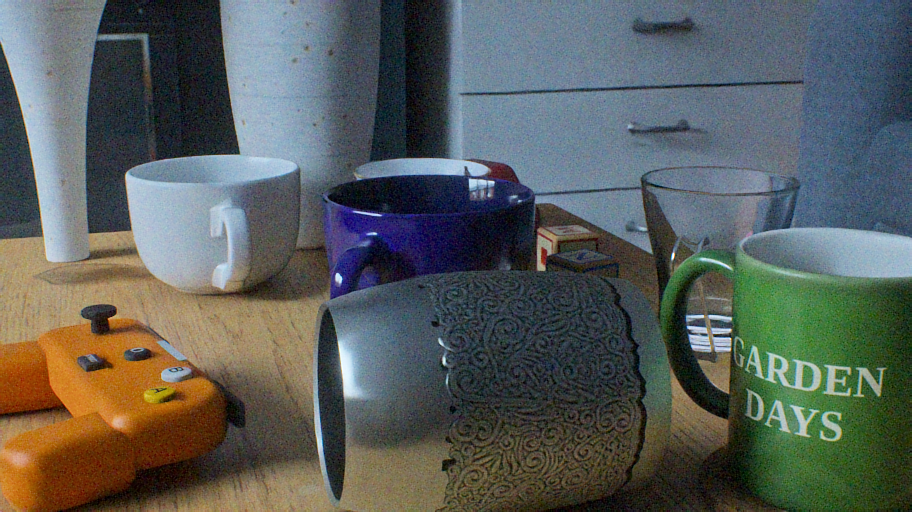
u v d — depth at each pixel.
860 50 1.494
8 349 0.552
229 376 0.601
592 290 0.430
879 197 1.448
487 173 0.777
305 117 0.823
